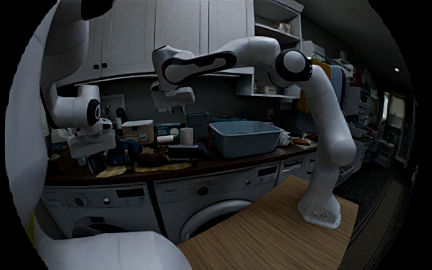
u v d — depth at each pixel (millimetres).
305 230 441
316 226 446
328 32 1418
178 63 417
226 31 843
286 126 1662
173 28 749
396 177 1518
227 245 422
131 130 824
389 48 745
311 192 495
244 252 392
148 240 91
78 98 315
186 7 717
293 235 431
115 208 574
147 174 550
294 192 671
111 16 589
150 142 887
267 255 371
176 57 426
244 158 700
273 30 939
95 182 486
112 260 63
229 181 700
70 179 450
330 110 375
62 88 700
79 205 482
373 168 2108
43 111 515
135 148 610
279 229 468
